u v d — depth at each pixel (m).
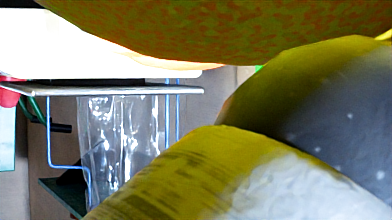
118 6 0.063
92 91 0.586
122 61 0.595
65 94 0.572
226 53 0.070
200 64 0.280
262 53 0.069
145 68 0.608
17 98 1.001
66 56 0.566
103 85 0.653
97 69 0.582
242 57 0.071
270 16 0.062
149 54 0.073
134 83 0.682
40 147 2.857
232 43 0.067
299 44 0.068
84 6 0.066
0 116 1.120
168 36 0.066
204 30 0.064
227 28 0.064
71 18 0.071
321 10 0.062
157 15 0.062
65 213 2.455
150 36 0.067
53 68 0.559
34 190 3.038
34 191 3.039
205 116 1.322
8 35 0.536
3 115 1.123
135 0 0.061
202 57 0.071
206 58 0.072
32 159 3.051
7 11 0.534
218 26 0.063
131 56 0.288
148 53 0.073
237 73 1.200
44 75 0.556
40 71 0.553
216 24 0.063
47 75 0.558
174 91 0.631
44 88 0.565
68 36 0.512
